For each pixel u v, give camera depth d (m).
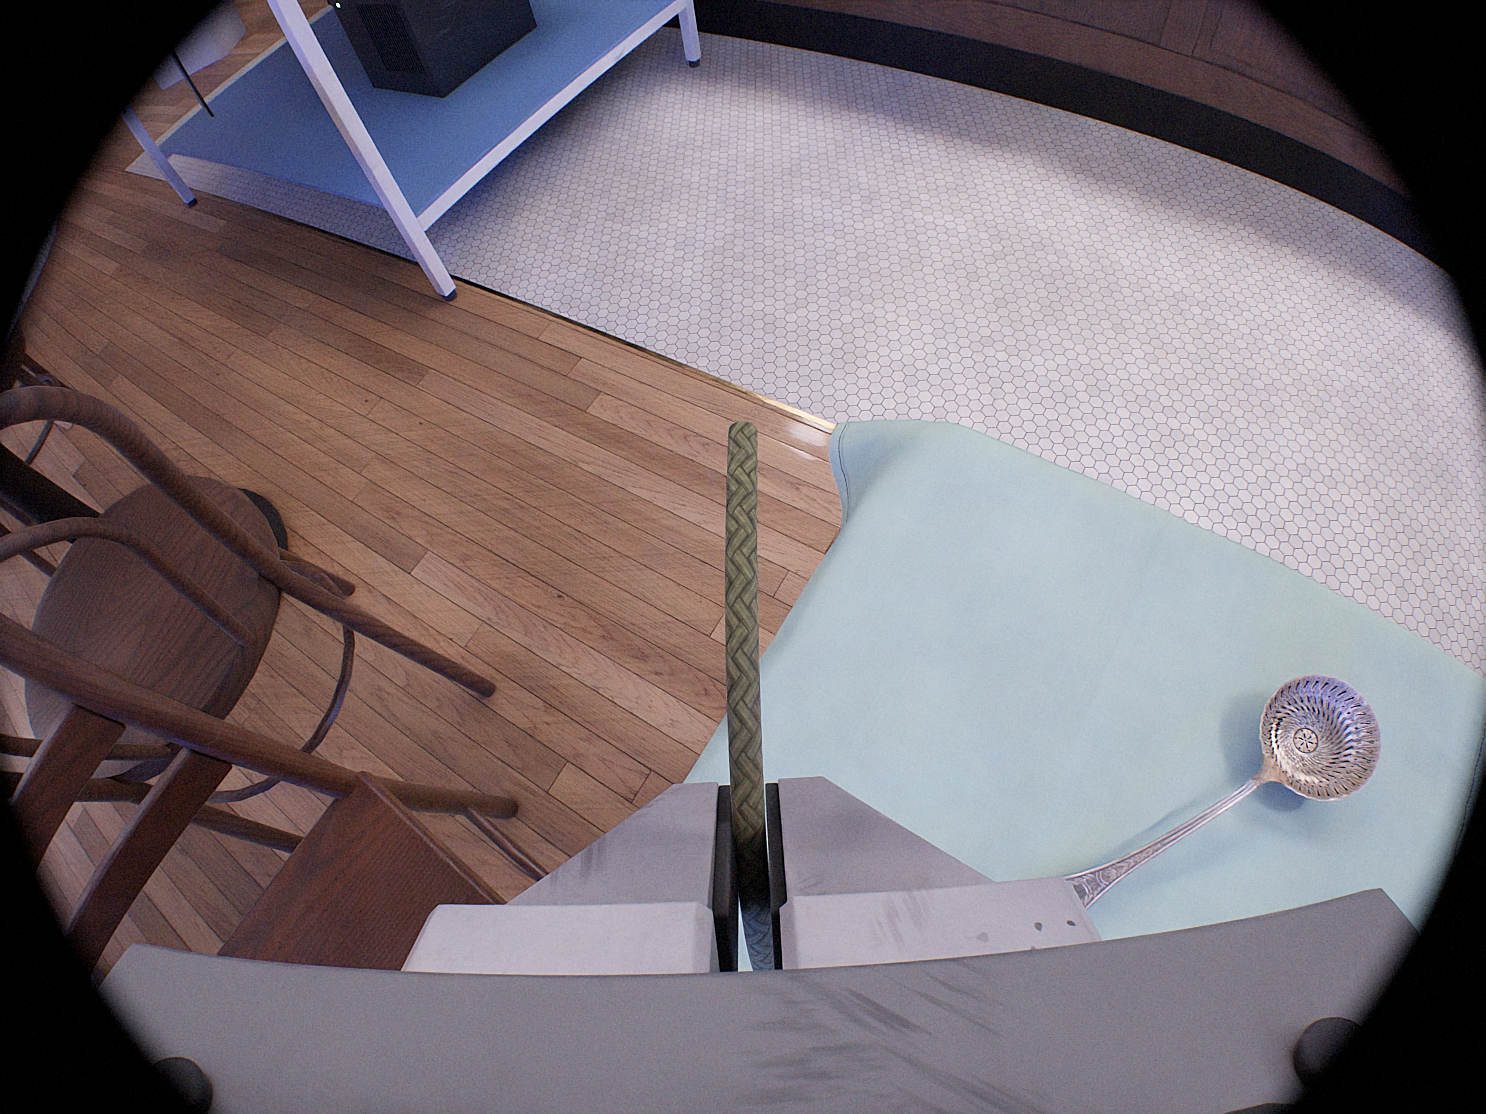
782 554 1.175
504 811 0.979
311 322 1.589
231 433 1.459
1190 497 1.138
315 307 1.613
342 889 0.567
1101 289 1.362
